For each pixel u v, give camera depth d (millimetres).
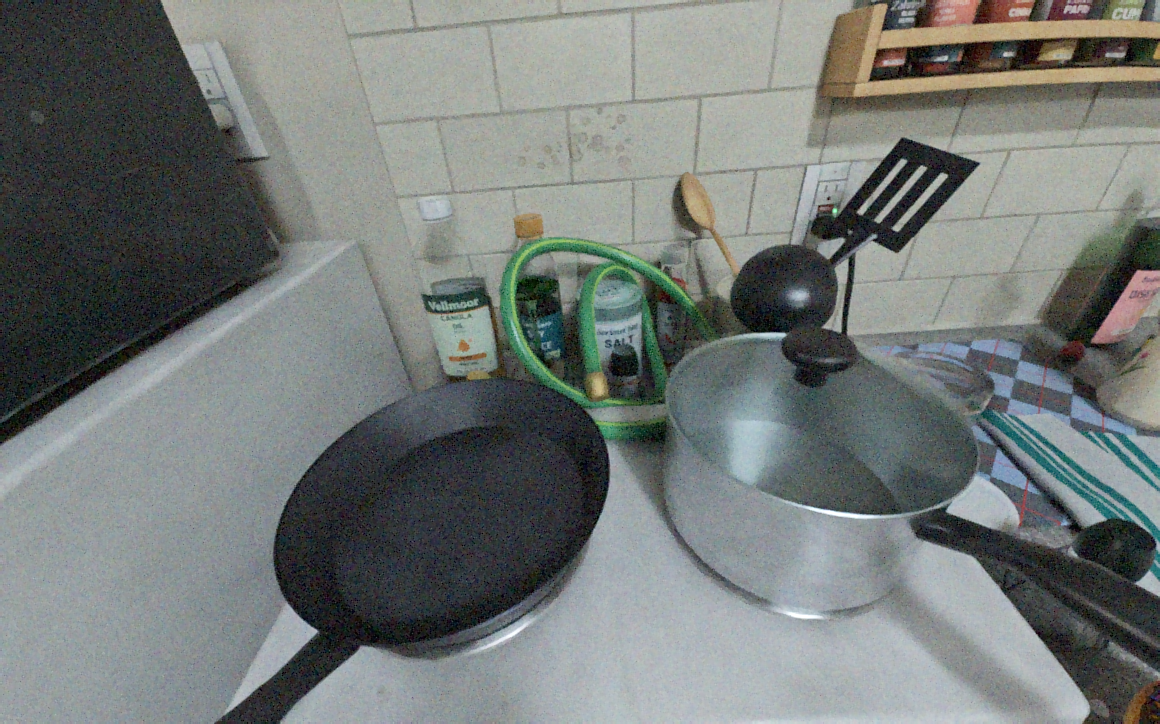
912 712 206
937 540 193
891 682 217
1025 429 439
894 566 217
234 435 329
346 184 529
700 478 235
